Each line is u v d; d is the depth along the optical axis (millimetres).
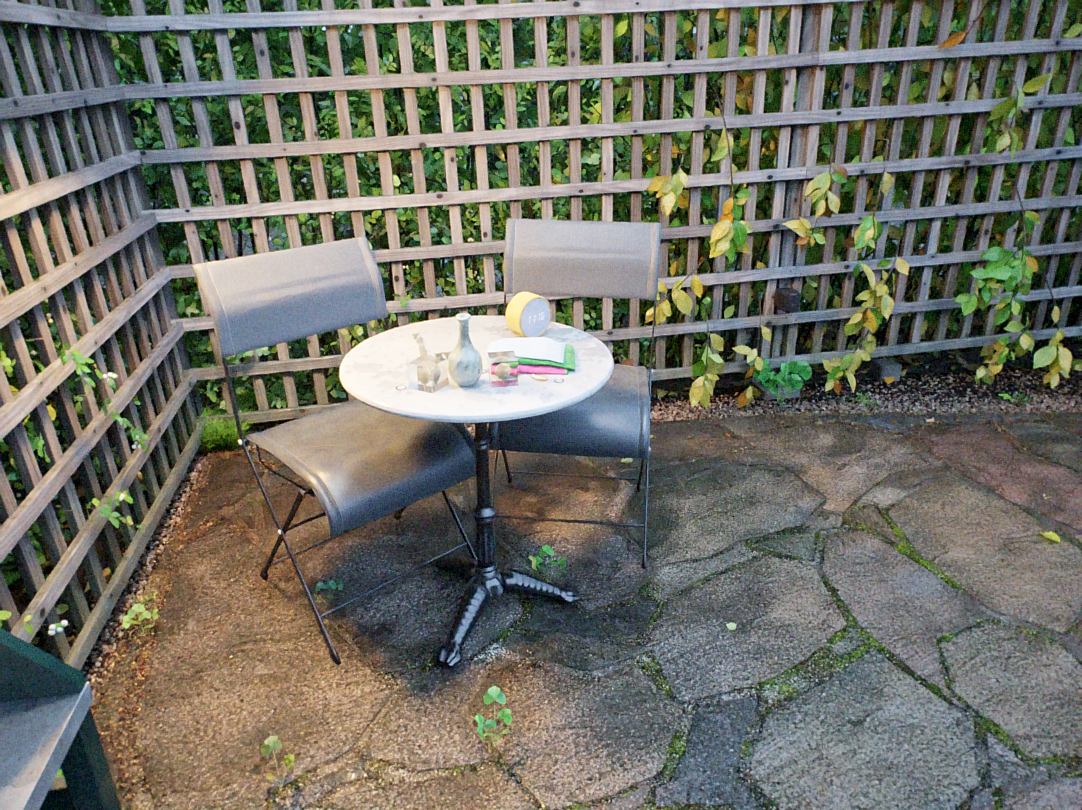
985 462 2816
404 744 1681
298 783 1594
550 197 2863
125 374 2303
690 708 1770
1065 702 1783
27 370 1757
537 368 1689
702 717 1744
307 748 1674
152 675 1876
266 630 2016
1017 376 3577
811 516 2498
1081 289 3378
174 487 2550
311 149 2643
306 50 3362
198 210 2665
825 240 3114
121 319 2257
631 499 2600
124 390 2225
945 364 3691
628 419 2077
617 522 2473
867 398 3362
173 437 2652
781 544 2353
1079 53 2972
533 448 2090
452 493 2640
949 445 2938
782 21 3099
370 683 1843
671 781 1593
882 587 2162
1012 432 3038
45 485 1737
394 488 1817
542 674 1866
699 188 2941
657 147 3014
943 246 3362
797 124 2928
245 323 1923
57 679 775
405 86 2612
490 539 1977
